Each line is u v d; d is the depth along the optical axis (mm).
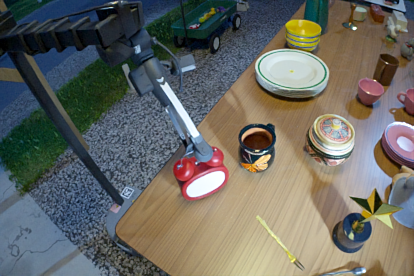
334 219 514
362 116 699
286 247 494
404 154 543
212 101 1977
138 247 539
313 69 822
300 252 482
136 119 1966
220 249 514
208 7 2831
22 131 2140
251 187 603
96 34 341
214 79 2170
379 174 564
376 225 483
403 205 455
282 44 1029
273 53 895
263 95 818
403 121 662
